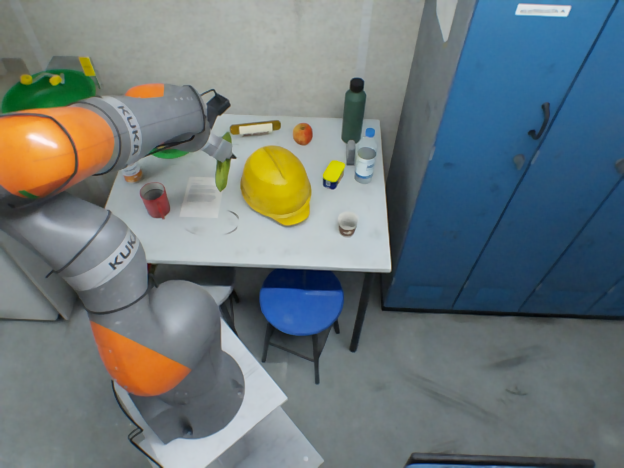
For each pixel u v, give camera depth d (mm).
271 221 1576
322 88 1803
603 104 1200
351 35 1625
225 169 1252
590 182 1427
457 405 1960
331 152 1767
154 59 1730
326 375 2028
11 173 644
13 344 2091
